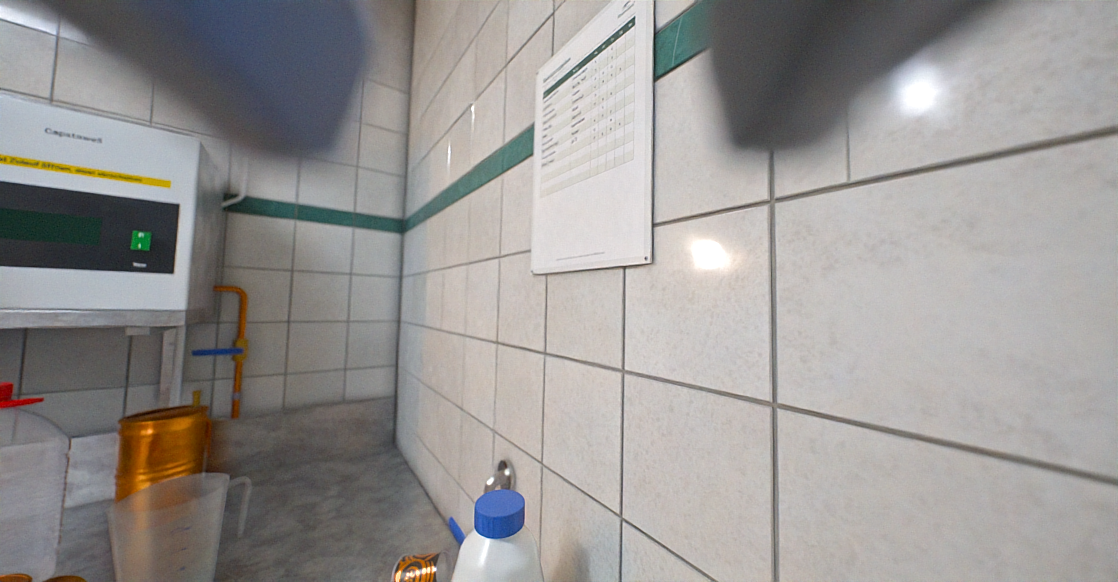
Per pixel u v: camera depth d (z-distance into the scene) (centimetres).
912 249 20.3
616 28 40.5
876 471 21.1
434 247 93.7
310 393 106.2
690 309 31.6
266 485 89.1
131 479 70.7
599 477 39.7
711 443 29.4
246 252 98.6
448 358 80.6
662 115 35.2
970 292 18.5
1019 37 17.6
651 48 36.2
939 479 19.0
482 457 63.8
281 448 100.2
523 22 60.0
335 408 108.2
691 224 32.0
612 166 39.8
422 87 112.9
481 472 63.8
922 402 19.7
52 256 60.7
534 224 52.6
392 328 120.3
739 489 27.4
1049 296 16.5
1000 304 17.7
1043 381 16.5
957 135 19.1
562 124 48.1
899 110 21.1
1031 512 16.6
